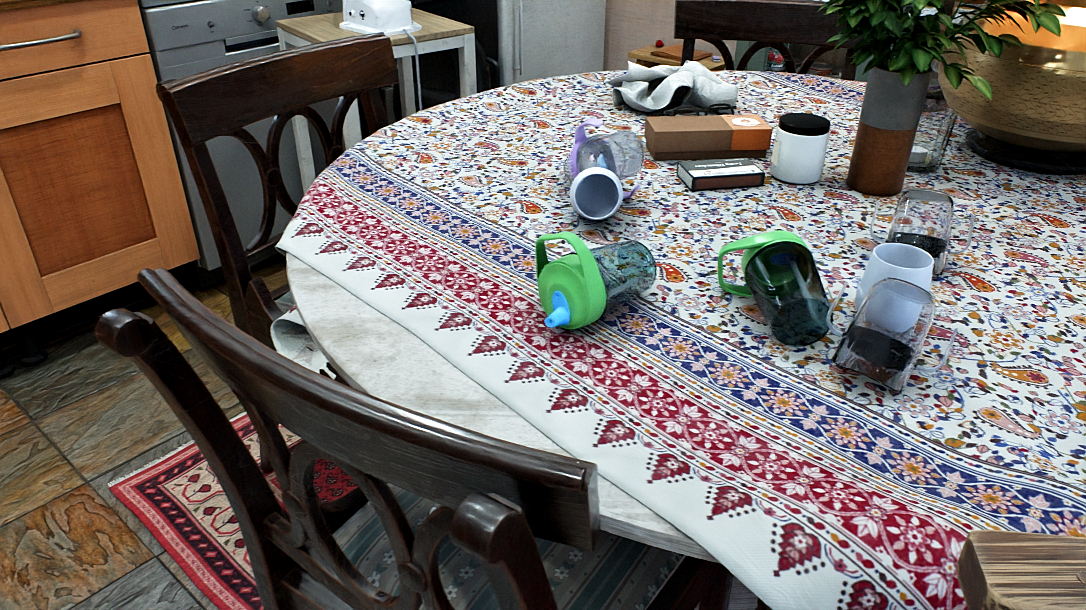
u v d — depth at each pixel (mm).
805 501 594
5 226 1818
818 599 556
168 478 1678
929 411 708
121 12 1850
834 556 560
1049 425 691
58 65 1787
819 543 565
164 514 1590
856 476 629
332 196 1101
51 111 1809
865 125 1098
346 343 798
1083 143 1126
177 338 2149
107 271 2036
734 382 744
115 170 1972
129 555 1507
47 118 1808
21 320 1915
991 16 1019
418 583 666
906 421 696
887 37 1008
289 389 578
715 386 739
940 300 877
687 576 932
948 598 550
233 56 2089
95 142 1913
